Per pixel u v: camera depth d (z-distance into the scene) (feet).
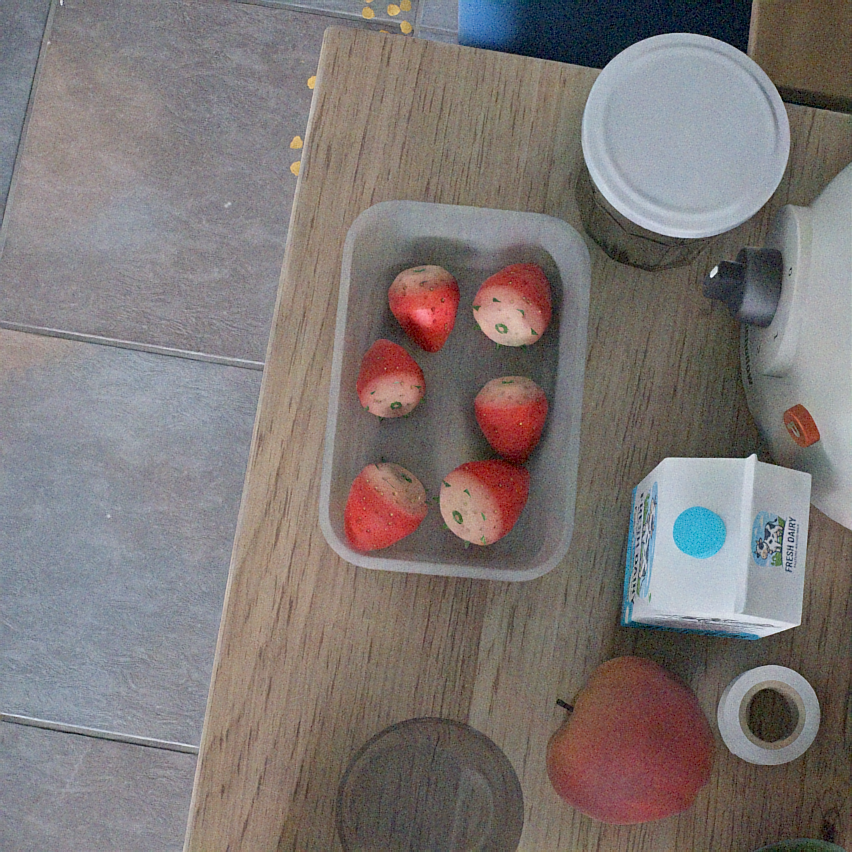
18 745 5.508
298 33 5.940
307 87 5.909
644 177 2.499
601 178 2.499
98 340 5.738
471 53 2.838
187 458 5.686
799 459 2.607
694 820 2.657
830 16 3.234
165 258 5.788
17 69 5.870
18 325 5.733
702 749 2.489
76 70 5.880
